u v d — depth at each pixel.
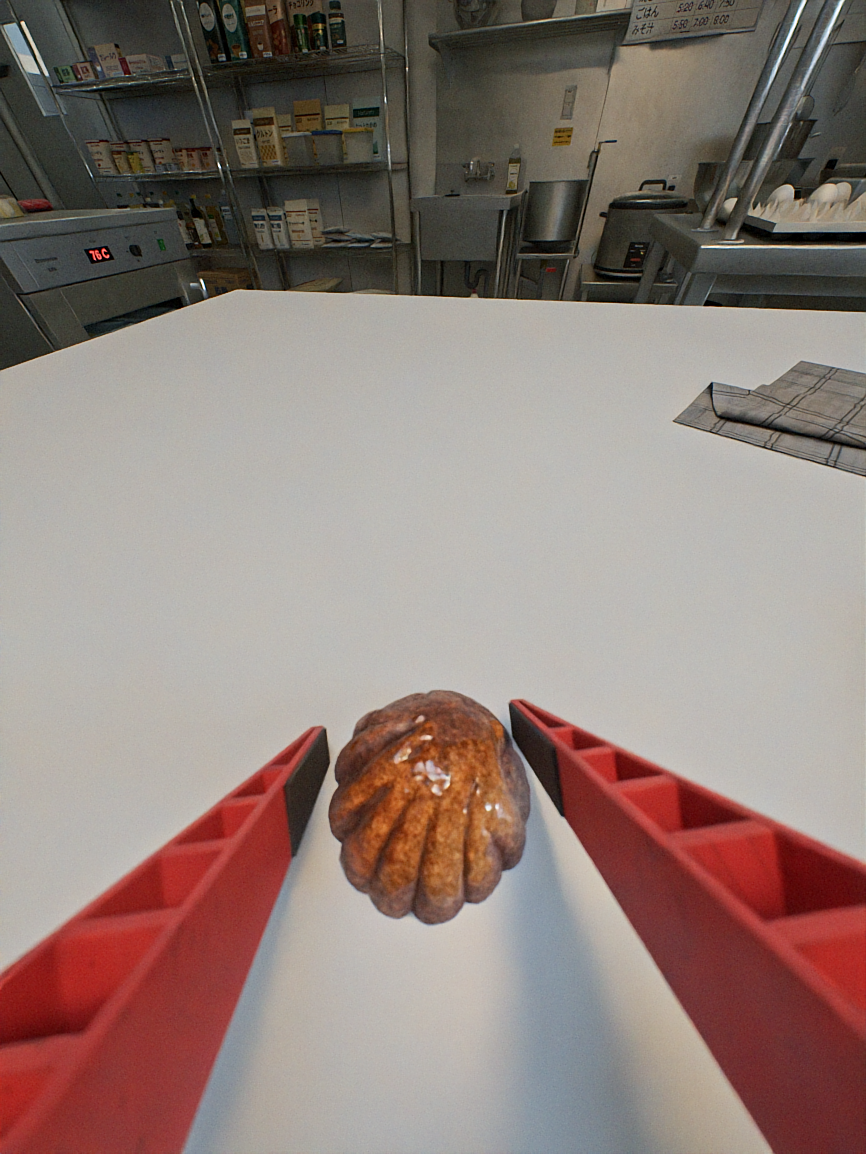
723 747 0.114
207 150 2.571
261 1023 0.079
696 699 0.125
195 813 0.106
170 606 0.159
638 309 0.469
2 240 0.849
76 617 0.156
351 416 0.281
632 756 0.068
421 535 0.186
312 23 1.928
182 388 0.330
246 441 0.259
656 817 0.058
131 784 0.112
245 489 0.218
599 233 2.415
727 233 0.644
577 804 0.070
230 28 2.015
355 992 0.082
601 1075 0.074
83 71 2.332
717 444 0.238
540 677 0.132
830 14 0.481
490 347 0.383
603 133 2.118
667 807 0.058
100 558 0.181
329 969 0.085
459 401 0.294
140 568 0.175
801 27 1.718
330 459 0.239
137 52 2.448
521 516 0.194
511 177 2.299
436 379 0.327
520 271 2.369
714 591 0.156
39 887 0.096
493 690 0.129
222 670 0.137
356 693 0.130
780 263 0.633
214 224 2.895
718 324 0.416
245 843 0.058
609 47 1.914
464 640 0.143
